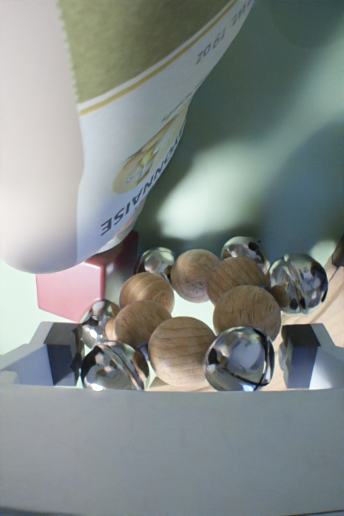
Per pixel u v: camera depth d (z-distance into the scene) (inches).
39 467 3.10
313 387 5.39
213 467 3.12
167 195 8.22
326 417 3.56
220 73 6.86
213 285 6.67
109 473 3.07
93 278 7.72
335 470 3.01
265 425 3.52
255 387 5.21
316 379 5.31
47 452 3.25
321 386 5.24
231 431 3.47
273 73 6.56
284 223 7.62
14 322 11.62
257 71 6.64
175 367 5.37
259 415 3.64
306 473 3.01
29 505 2.77
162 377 5.57
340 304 7.40
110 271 7.83
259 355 4.85
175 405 3.80
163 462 3.18
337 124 6.54
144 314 6.28
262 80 6.67
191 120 7.41
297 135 6.86
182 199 8.15
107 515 2.72
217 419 3.62
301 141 6.88
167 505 2.80
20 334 11.76
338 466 3.04
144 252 8.42
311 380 5.40
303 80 6.44
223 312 5.73
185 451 3.28
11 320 11.63
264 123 6.98
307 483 2.92
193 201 8.08
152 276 7.37
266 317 5.56
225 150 7.43
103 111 2.25
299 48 6.24
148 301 6.58
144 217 8.62
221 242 8.25
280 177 7.29
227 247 7.52
